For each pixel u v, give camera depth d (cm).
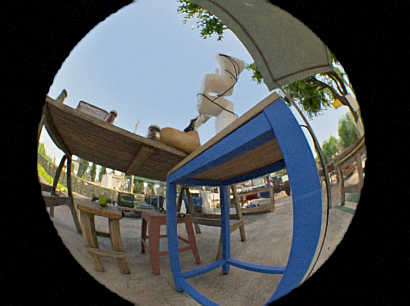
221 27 113.2
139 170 72.7
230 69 34.7
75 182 154.5
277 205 213.3
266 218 130.2
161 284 15.8
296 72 92.5
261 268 17.0
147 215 49.1
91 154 43.5
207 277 26.2
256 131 11.6
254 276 18.6
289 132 7.8
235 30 63.1
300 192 5.7
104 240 35.5
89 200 30.8
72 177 147.2
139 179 1247.2
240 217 79.2
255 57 100.6
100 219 76.6
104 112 31.2
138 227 106.6
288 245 33.3
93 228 22.9
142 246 48.1
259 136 11.3
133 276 14.2
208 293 12.2
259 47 81.4
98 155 45.5
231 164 29.5
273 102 9.7
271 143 18.9
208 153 19.5
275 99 9.4
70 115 13.3
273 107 9.6
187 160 26.2
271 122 9.8
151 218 43.6
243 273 24.5
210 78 34.7
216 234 105.0
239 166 31.9
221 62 34.8
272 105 9.8
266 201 182.0
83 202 20.8
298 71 89.0
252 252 45.8
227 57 31.1
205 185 45.2
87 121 20.2
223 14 38.3
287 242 37.9
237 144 14.0
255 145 13.3
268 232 73.5
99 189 235.5
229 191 78.8
